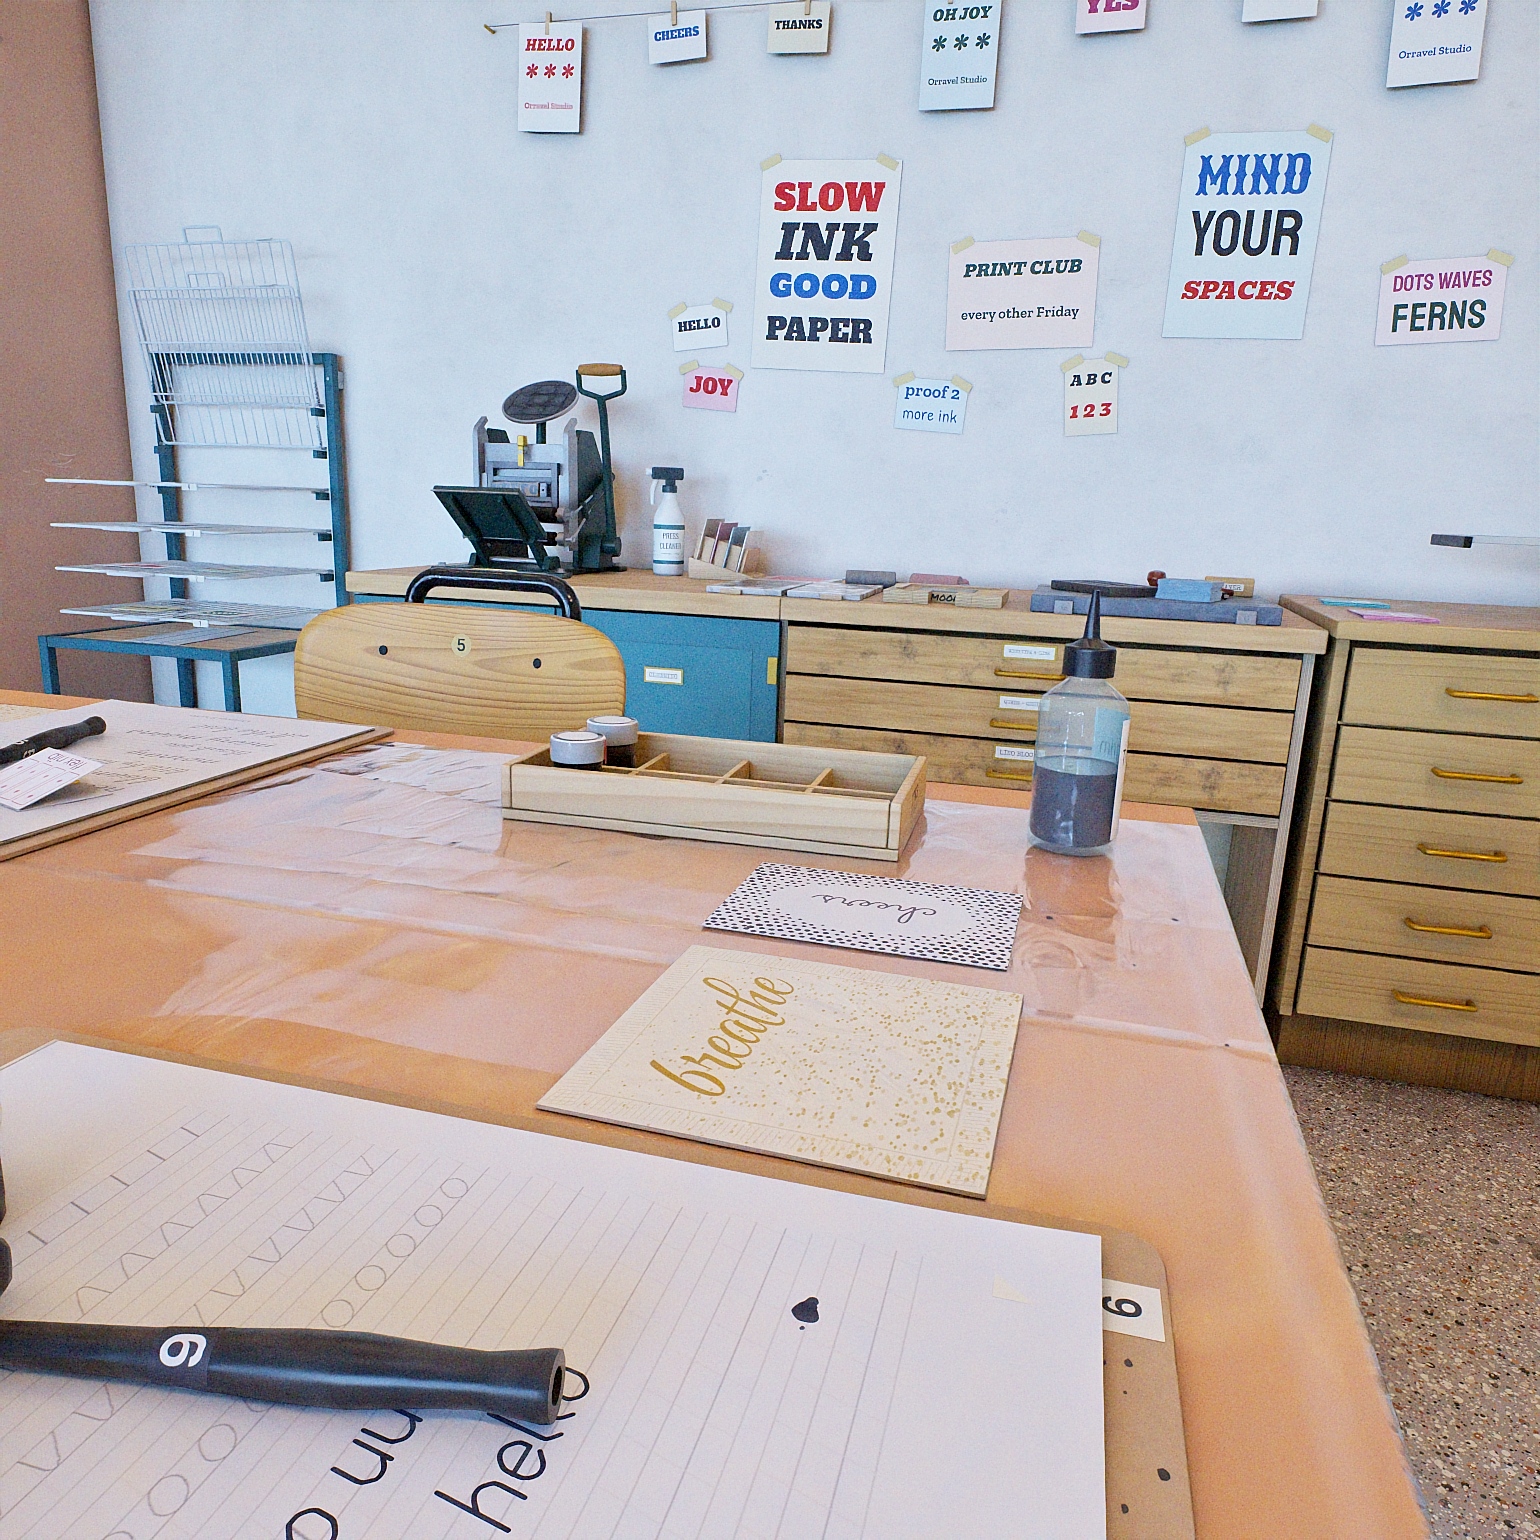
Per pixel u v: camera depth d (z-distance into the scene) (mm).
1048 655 1936
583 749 605
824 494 2529
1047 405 2361
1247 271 2206
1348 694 1786
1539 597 2193
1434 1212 1568
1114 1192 294
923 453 2451
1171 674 1890
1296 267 2182
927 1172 296
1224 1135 323
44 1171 277
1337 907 1860
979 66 2231
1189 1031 387
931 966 433
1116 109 2210
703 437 2576
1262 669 1849
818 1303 241
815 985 407
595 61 2461
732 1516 190
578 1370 220
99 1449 198
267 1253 250
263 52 2664
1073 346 2320
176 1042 354
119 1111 304
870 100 2327
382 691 1187
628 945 443
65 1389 211
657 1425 208
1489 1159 1704
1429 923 1826
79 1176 275
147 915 456
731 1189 279
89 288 2840
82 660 2927
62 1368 211
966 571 2480
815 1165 301
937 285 2369
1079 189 2257
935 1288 247
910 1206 275
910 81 2299
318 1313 233
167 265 2857
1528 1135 1775
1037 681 1953
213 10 2676
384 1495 191
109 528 2523
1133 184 2230
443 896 489
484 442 2408
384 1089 331
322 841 558
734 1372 221
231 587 3015
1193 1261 268
